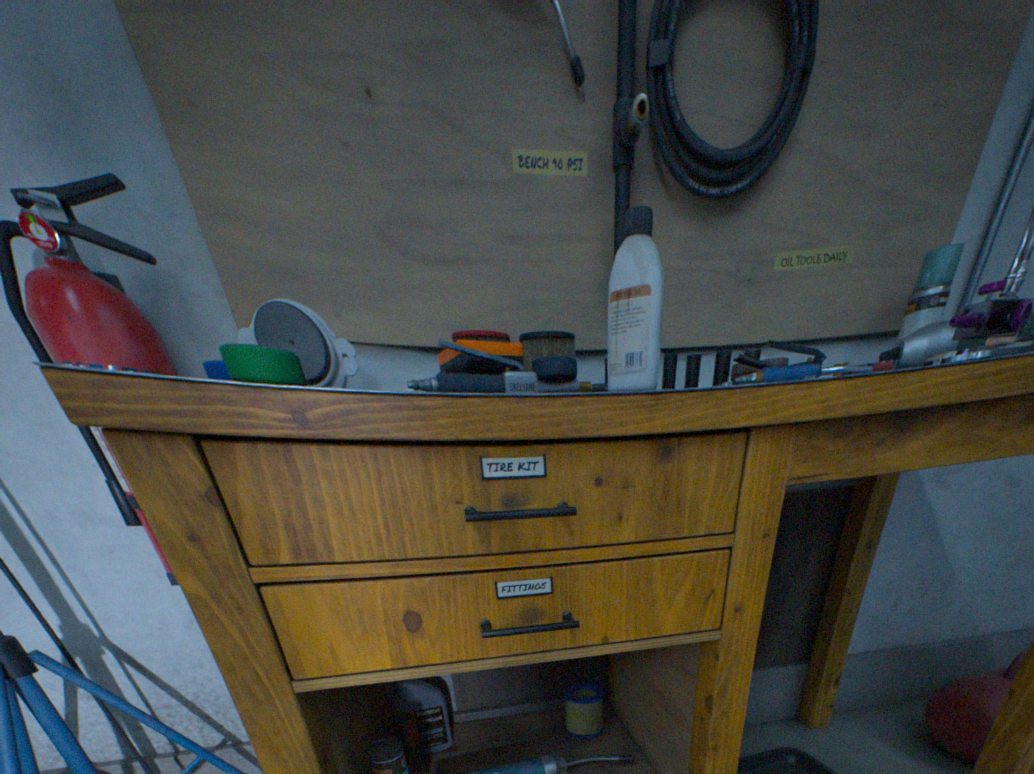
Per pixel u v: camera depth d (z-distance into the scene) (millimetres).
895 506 1419
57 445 960
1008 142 1127
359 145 876
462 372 724
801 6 926
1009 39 1046
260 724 636
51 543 1016
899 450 693
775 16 945
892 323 1190
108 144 843
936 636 1671
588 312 1029
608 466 598
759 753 1412
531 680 1367
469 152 906
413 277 947
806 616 1500
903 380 628
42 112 825
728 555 690
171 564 542
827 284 1121
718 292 1073
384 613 610
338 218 899
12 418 938
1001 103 1097
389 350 994
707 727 834
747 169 982
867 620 1575
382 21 839
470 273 962
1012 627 1728
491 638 657
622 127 891
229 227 880
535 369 694
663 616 707
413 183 904
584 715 1225
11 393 925
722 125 976
